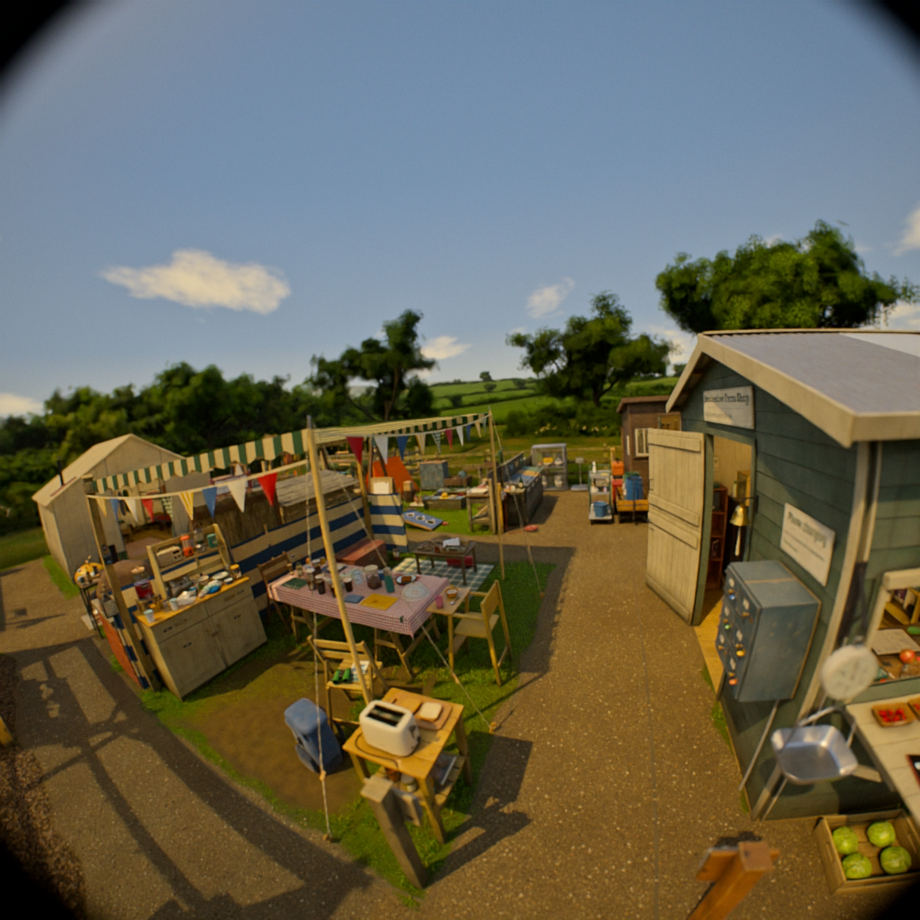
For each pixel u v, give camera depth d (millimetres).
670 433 3239
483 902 971
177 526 6476
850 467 893
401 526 5760
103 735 1602
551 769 1752
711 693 2077
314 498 4919
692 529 2946
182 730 1886
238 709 2247
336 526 5153
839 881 540
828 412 824
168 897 722
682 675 2354
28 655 2184
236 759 1747
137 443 5677
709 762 1520
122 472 5342
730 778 1362
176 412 22419
